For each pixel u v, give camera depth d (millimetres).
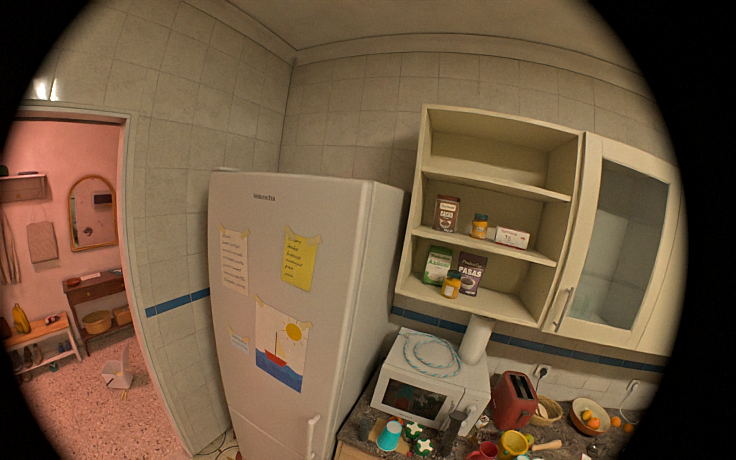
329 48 1112
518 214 871
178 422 994
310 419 660
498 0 486
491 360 1026
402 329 1142
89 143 1433
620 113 527
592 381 735
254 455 1055
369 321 810
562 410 761
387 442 693
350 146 1210
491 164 892
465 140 925
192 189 949
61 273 1390
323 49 1128
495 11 550
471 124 766
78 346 1539
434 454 672
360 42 1021
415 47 936
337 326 597
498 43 727
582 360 773
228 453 1197
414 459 657
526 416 680
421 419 809
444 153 982
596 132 624
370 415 878
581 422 584
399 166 1113
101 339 1795
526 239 734
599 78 537
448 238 787
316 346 642
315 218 574
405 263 874
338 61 1143
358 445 726
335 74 1168
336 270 571
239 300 768
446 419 715
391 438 687
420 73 967
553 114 717
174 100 735
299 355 678
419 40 899
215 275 815
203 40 726
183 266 986
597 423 549
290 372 714
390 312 1205
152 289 849
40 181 1064
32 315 1079
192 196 958
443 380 780
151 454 963
